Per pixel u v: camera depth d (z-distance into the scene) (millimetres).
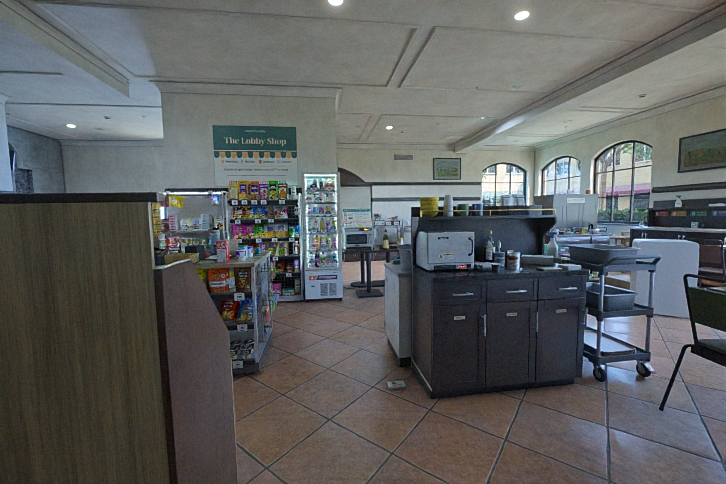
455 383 2021
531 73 4348
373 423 1840
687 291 1782
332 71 4198
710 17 3028
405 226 4885
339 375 2398
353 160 8586
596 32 3361
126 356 648
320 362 2616
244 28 3196
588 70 4260
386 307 2924
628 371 2375
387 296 2865
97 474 658
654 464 1498
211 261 2379
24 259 607
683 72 4365
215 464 917
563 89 4873
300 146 4819
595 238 5048
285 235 4502
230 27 3174
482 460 1548
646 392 2095
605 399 2031
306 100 4777
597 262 2302
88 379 641
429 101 5386
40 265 612
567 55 3855
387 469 1504
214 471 907
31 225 604
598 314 2196
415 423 1833
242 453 1620
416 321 2307
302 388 2226
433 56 3838
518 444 1651
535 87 4842
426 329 2087
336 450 1632
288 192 4482
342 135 7603
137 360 652
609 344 2410
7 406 623
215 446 922
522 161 9289
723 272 3680
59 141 7509
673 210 5654
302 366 2552
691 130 5365
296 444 1682
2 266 603
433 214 2238
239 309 2539
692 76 4500
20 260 606
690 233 4979
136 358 651
